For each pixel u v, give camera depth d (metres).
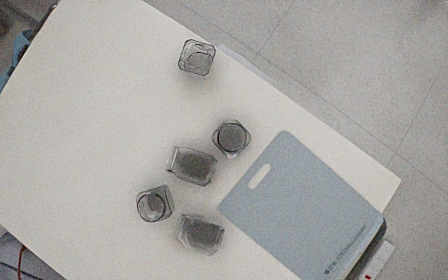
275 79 1.752
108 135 0.924
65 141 0.923
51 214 0.918
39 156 0.922
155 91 0.927
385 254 1.694
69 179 0.920
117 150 0.923
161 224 0.917
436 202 1.734
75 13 0.933
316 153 0.922
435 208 1.733
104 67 0.929
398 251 1.727
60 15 0.933
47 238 0.916
